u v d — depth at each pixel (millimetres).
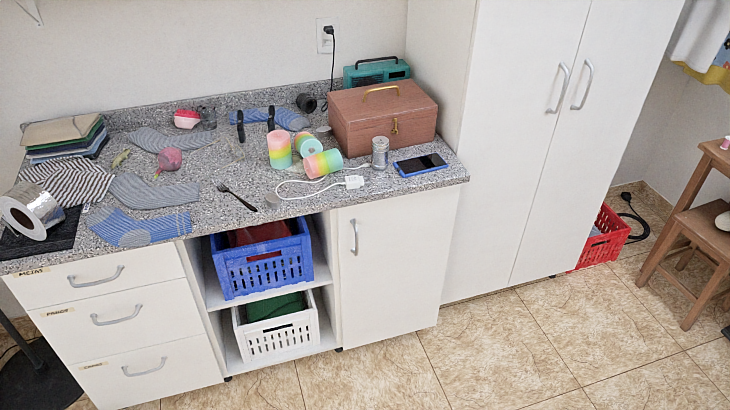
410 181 1434
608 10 1383
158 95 1635
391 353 2016
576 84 1525
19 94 1491
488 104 1467
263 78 1714
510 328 2114
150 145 1548
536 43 1380
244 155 1528
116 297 1377
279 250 1602
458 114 1488
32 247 1208
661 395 1873
